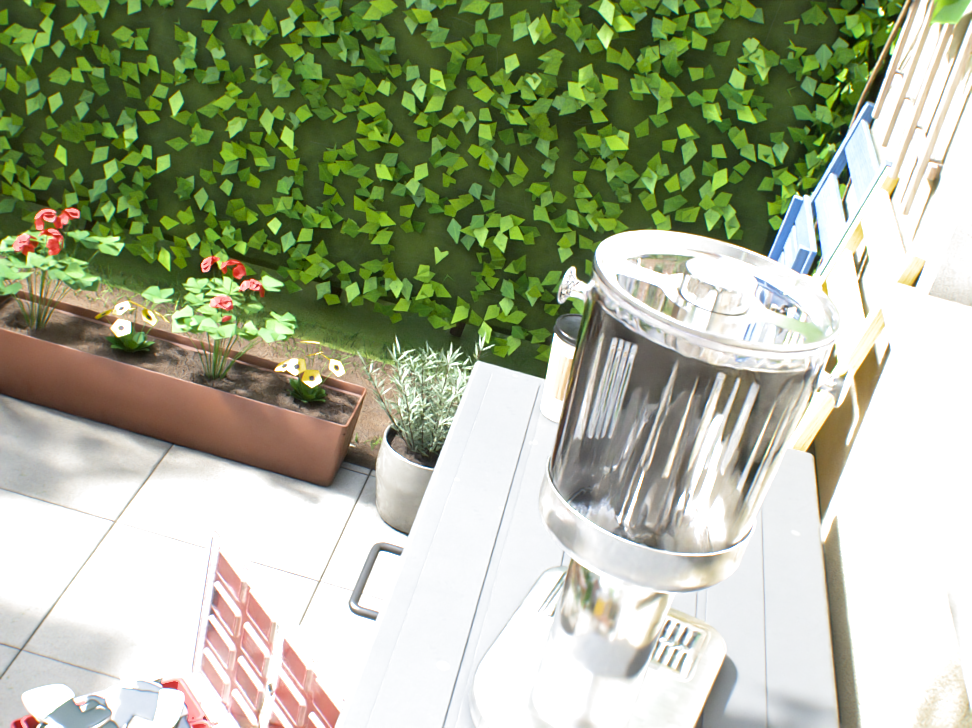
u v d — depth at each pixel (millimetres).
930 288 2122
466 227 3364
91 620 2472
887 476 2049
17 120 3428
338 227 3452
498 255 3380
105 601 2523
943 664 1585
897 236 2335
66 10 3346
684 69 3159
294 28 3271
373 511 2946
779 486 2151
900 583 1837
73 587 2537
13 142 3507
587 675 1481
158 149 3449
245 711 2181
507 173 3325
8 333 2946
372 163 3371
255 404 2915
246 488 2920
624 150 3231
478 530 1870
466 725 1539
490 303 3465
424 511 1886
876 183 2586
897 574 1862
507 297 3434
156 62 3344
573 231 3349
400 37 3237
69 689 2314
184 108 3395
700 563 1364
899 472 1990
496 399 2192
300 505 2909
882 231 2408
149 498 2819
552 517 1406
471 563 1802
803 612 1871
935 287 2120
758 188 3197
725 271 1369
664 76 3172
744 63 3131
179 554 2684
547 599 1713
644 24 3134
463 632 1677
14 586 2505
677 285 1356
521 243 3389
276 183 3433
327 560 2769
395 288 3462
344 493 2982
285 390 3016
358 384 3393
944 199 2166
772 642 1798
